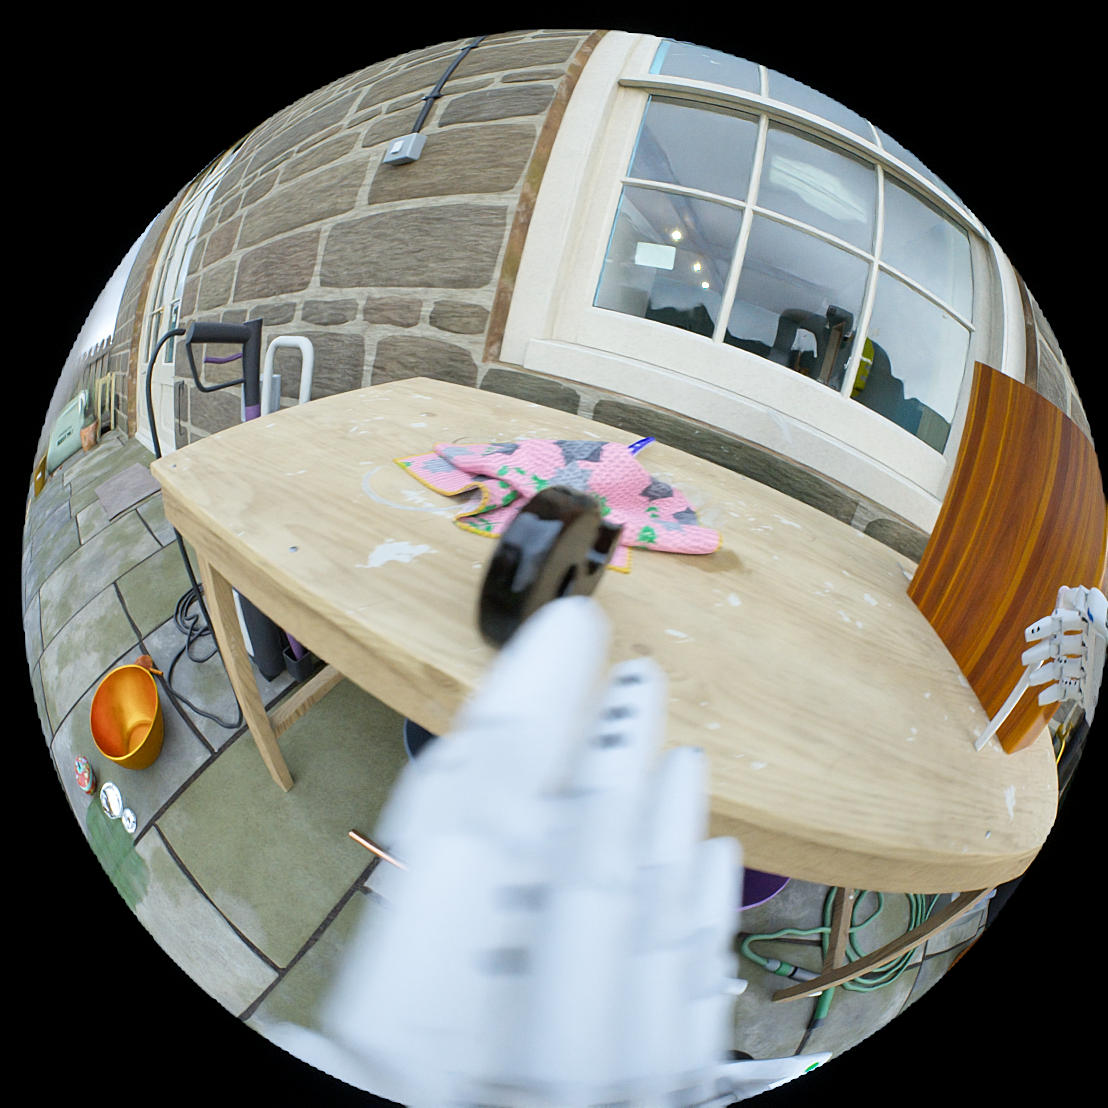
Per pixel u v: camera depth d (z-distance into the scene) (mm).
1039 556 207
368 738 938
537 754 52
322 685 779
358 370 868
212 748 744
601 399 717
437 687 237
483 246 643
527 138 492
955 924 459
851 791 186
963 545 334
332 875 631
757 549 413
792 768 198
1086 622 91
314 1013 331
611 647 253
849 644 308
